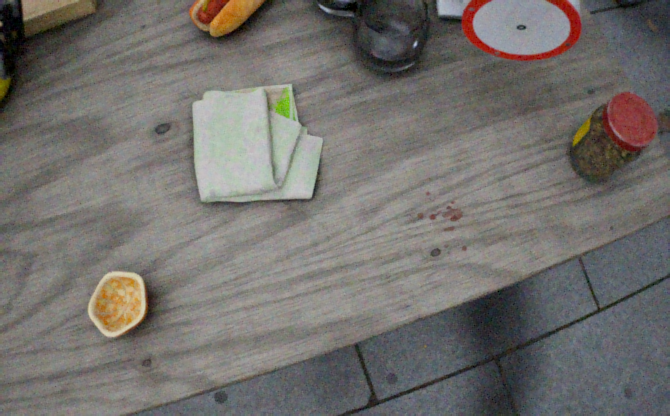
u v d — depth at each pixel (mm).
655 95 1538
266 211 637
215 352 592
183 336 597
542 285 1376
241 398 1300
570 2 475
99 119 672
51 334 595
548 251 623
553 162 654
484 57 695
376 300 608
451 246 625
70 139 665
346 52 696
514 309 1360
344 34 704
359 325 601
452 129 666
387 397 1303
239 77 687
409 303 607
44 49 705
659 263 1389
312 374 1318
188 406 1294
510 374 1314
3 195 644
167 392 579
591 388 1298
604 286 1373
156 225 633
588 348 1328
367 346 1337
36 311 602
